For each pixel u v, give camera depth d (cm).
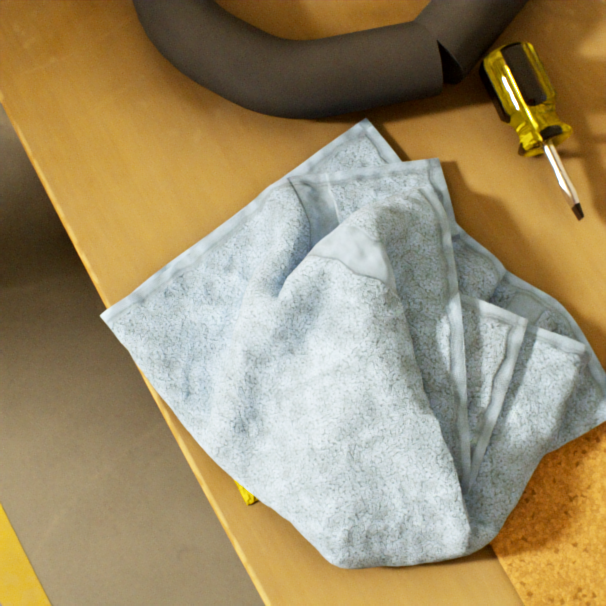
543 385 61.6
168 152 68.0
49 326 111.8
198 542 106.6
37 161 67.9
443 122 68.4
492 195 67.2
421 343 61.1
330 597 61.6
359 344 59.3
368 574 61.9
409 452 58.9
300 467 59.9
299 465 60.0
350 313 59.8
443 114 68.5
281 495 60.6
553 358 62.0
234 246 65.4
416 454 58.8
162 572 105.9
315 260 60.7
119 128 68.4
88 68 69.4
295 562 62.1
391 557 60.4
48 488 107.9
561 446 62.7
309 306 60.6
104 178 67.6
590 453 63.1
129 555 106.3
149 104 68.8
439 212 64.1
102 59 69.5
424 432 58.9
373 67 64.7
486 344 61.5
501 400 61.1
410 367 59.7
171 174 67.6
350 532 59.3
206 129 68.3
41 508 107.4
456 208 67.0
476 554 62.1
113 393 110.1
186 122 68.4
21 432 109.2
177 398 63.2
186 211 67.1
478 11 65.6
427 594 61.6
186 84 69.1
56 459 108.6
